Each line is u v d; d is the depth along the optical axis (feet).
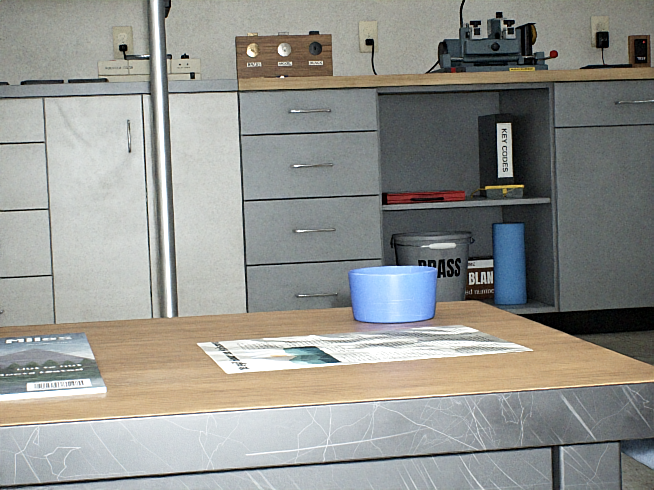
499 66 14.609
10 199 13.276
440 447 2.394
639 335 14.362
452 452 2.399
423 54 15.890
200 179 13.573
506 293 14.668
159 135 9.373
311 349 3.020
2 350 3.145
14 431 2.269
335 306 13.879
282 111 13.669
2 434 2.266
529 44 14.877
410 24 15.843
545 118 14.356
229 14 15.487
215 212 13.617
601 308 14.358
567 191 14.218
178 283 13.598
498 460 2.561
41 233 13.345
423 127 15.912
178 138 13.512
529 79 14.047
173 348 3.136
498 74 13.989
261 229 13.705
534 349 2.905
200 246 13.613
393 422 2.377
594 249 14.306
